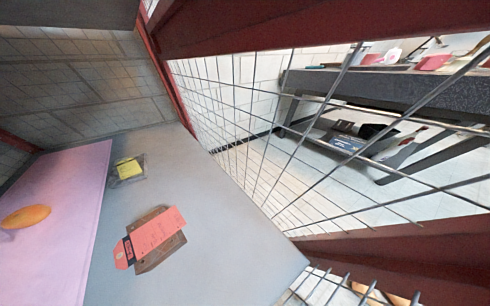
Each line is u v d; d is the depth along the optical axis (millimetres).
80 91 533
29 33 393
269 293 197
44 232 282
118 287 209
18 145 516
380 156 884
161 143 578
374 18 63
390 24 61
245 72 862
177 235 233
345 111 2191
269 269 220
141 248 218
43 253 250
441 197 843
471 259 79
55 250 253
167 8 229
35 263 238
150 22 346
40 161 498
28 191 378
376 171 1049
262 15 118
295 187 949
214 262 230
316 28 83
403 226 115
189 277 215
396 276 118
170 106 731
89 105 578
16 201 351
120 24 379
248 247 247
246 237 261
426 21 54
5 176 462
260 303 190
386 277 127
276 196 893
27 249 257
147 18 388
